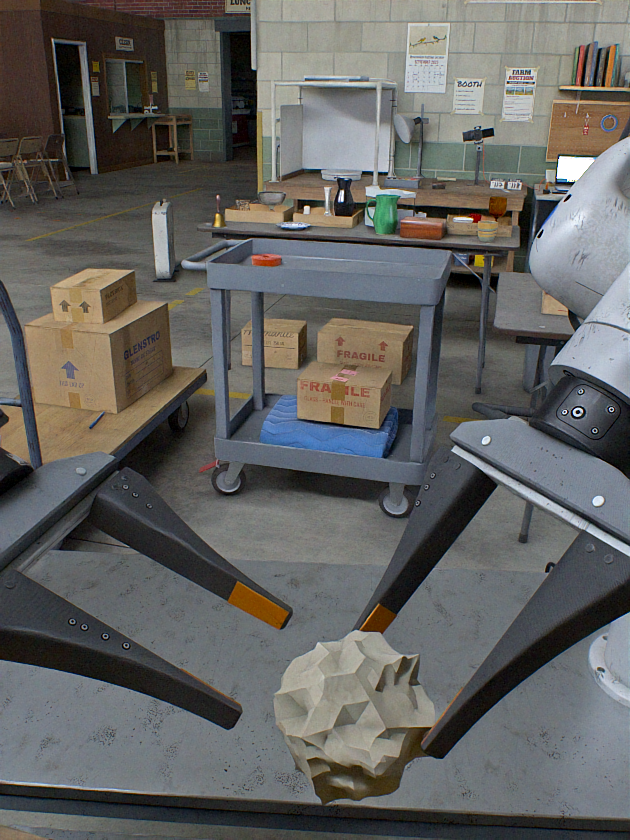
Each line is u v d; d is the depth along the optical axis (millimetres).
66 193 10280
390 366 3707
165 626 847
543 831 638
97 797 650
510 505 2661
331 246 2666
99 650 335
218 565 409
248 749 690
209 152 15059
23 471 392
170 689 344
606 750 693
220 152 15005
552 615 332
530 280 2658
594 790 652
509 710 738
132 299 2975
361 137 5563
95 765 669
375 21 5325
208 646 818
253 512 2591
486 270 3395
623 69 5061
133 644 344
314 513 2591
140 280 5667
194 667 787
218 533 2465
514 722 724
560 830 636
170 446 3056
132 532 416
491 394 3636
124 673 341
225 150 14959
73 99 15309
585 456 361
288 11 5437
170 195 10187
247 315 4832
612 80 4914
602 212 435
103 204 9336
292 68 5588
